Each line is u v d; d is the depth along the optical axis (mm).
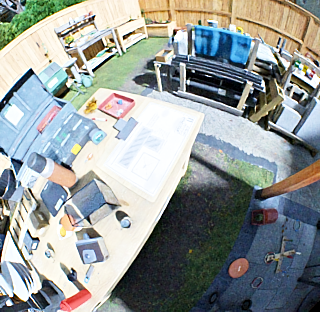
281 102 1021
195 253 947
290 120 1106
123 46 3020
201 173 1346
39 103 1594
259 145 1359
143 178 544
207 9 2442
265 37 2167
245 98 1327
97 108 824
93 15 2115
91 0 1831
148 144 619
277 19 1435
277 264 618
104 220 484
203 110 1752
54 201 532
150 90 2109
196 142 1533
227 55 1246
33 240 398
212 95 1874
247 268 724
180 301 692
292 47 1751
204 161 1402
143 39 3652
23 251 364
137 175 555
